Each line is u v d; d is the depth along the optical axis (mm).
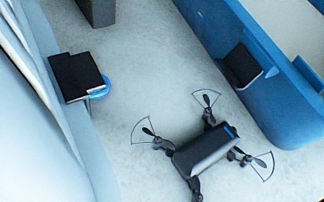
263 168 349
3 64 94
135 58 411
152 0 499
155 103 372
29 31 210
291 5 529
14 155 89
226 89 412
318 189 348
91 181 166
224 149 328
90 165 171
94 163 173
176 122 361
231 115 386
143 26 454
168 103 376
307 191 343
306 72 266
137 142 334
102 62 393
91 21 418
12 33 137
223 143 331
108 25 436
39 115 112
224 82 420
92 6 394
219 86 413
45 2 439
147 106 366
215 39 401
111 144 325
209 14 389
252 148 362
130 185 303
